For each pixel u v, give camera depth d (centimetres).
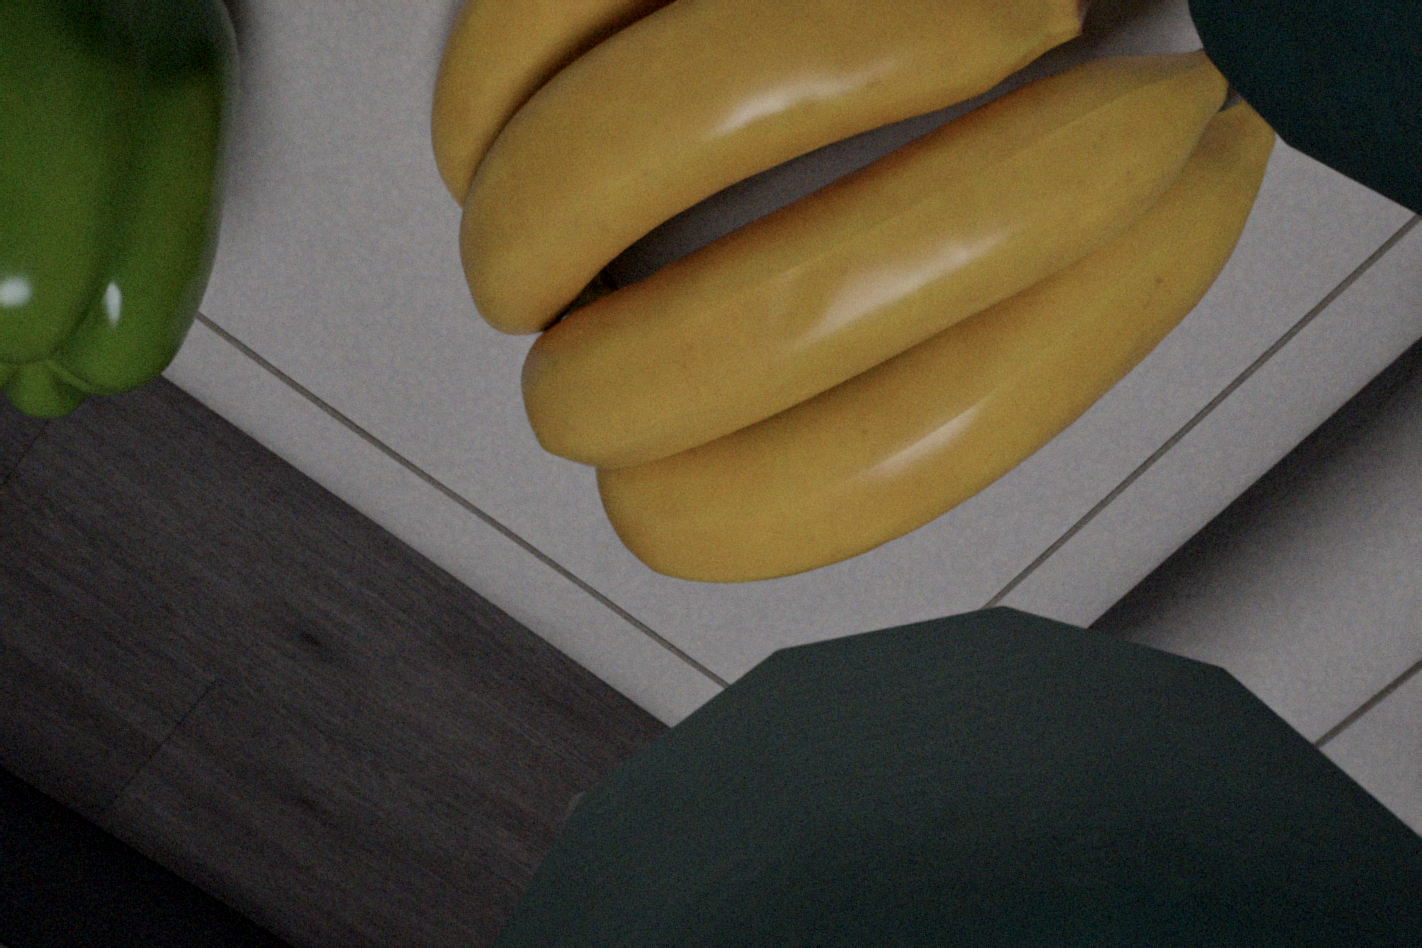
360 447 72.0
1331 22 8.4
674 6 56.1
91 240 56.8
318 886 198.6
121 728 189.7
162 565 179.7
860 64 55.1
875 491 58.7
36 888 190.1
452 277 68.0
